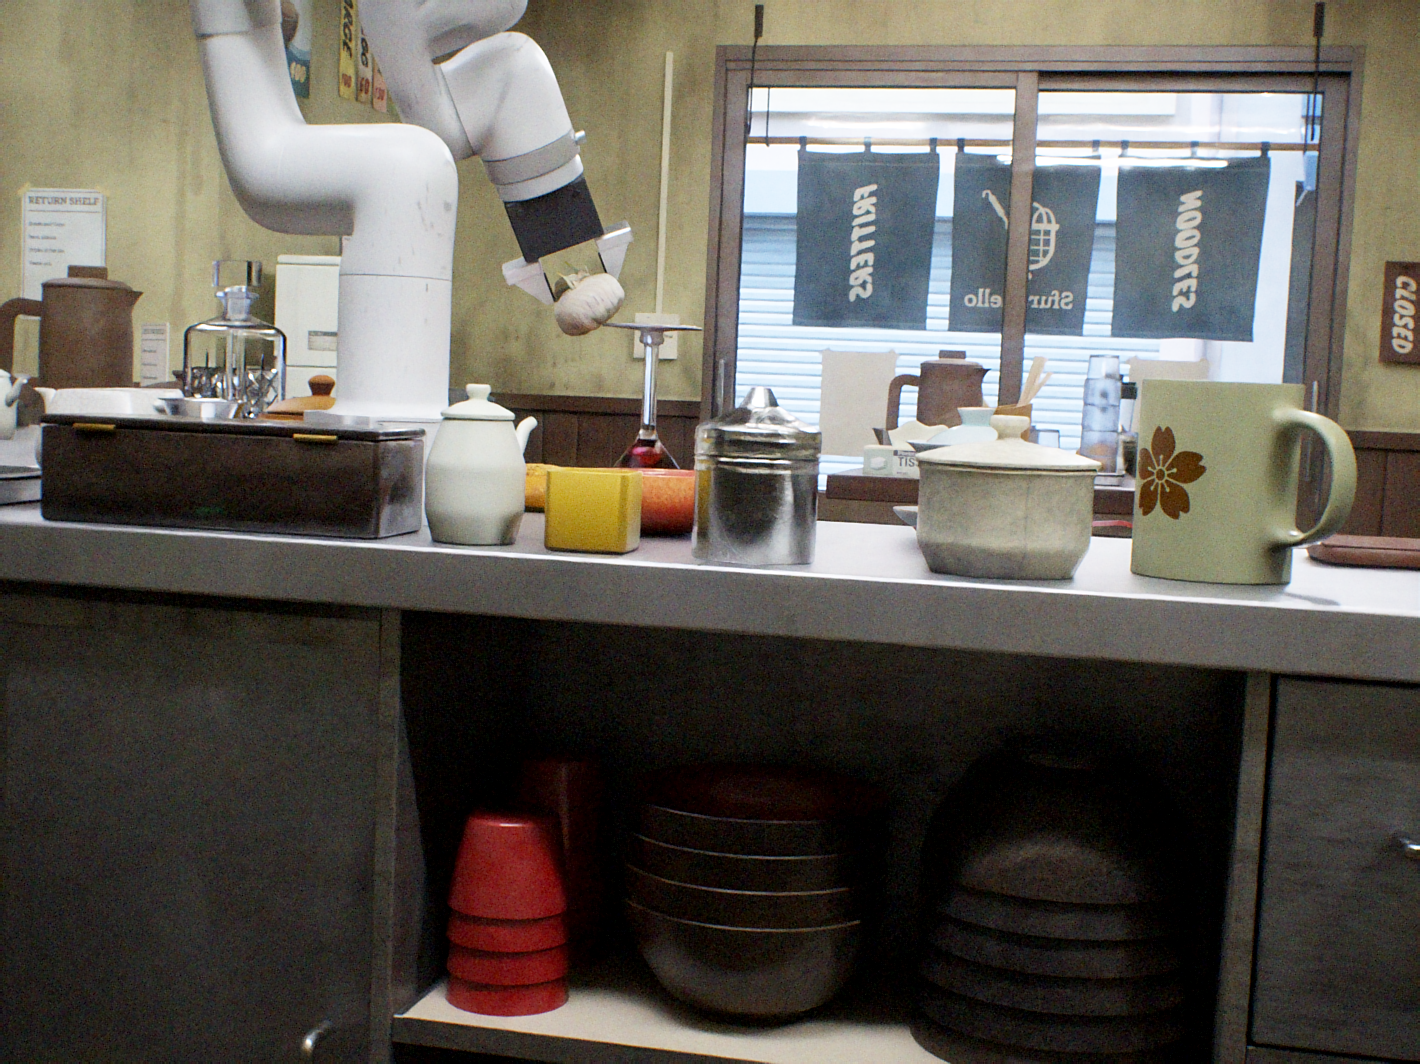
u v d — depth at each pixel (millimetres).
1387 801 1049
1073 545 1104
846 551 1247
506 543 1186
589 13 5349
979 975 1143
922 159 5358
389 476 1197
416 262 1325
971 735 1339
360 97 4851
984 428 1355
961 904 1150
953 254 5352
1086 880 1116
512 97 1457
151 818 1235
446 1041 1196
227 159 1356
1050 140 5262
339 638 1188
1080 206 5259
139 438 1207
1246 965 1074
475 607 1144
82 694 1240
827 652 1359
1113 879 1117
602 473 1145
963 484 1098
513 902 1204
